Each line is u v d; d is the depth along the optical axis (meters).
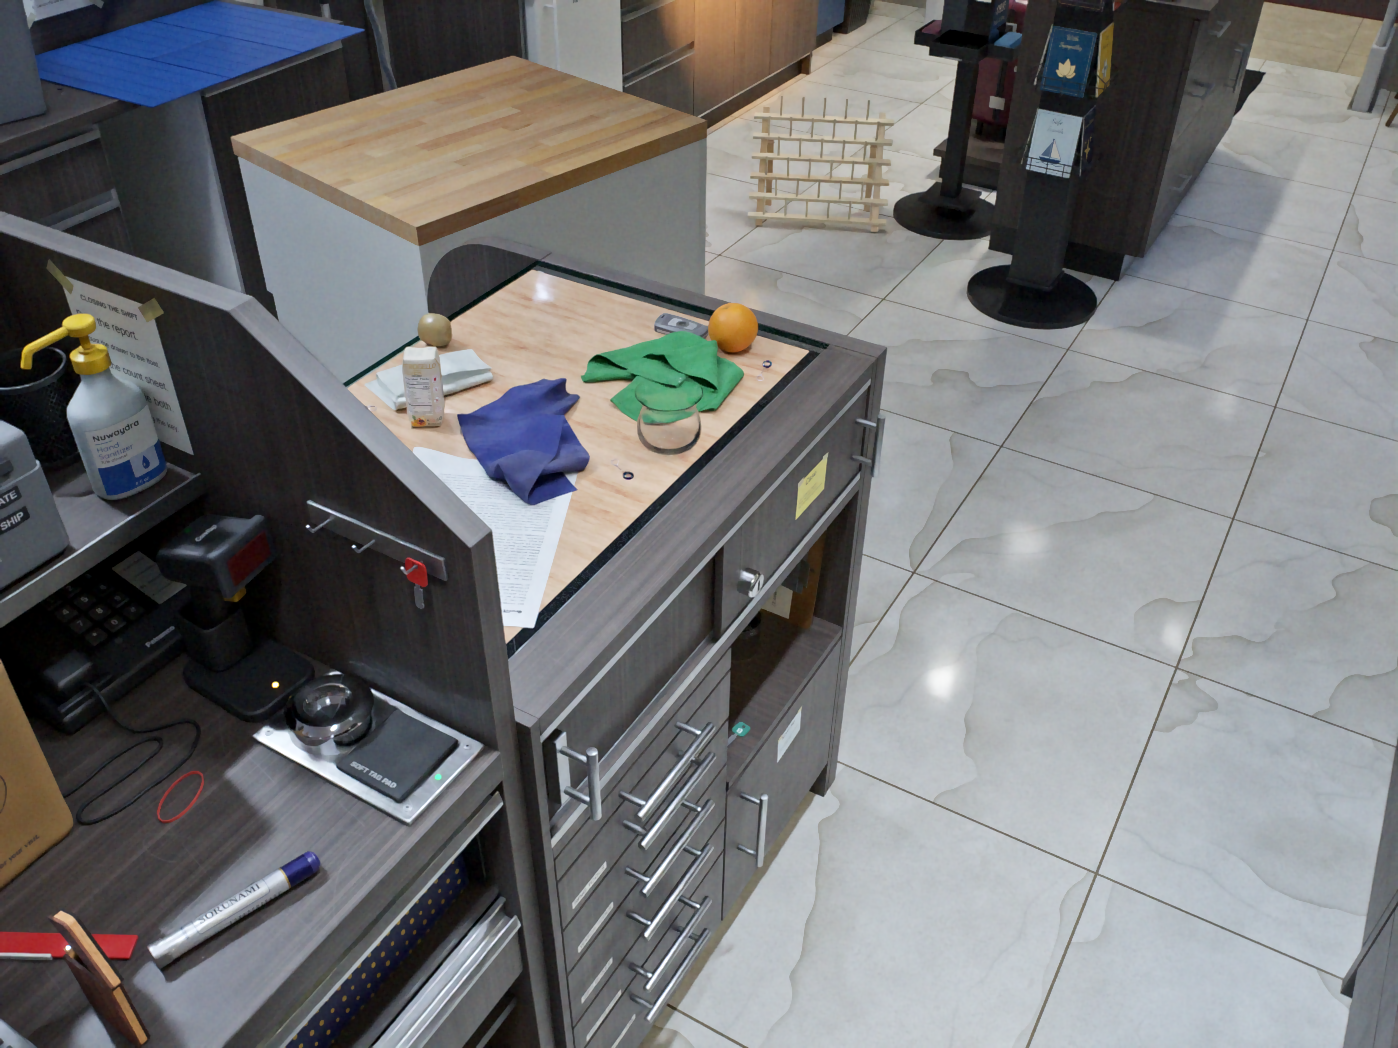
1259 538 2.964
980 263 4.150
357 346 2.508
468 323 1.801
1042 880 2.169
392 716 1.175
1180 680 2.573
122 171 3.300
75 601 1.242
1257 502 3.082
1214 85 3.872
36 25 2.994
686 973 1.896
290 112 3.228
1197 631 2.695
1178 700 2.526
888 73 5.773
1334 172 4.886
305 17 3.286
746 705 1.897
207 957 0.978
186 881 1.035
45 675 1.142
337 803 1.105
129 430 1.113
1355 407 3.453
